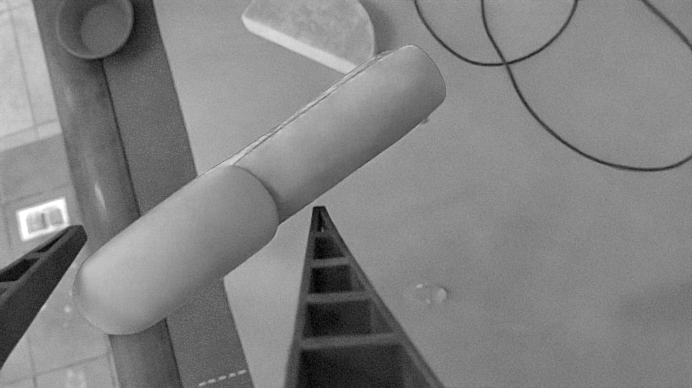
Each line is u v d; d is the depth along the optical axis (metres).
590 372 0.433
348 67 0.464
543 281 0.446
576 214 0.450
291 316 0.456
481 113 0.468
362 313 0.113
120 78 0.504
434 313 0.450
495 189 0.458
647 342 0.432
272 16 0.465
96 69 0.507
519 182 0.457
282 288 0.455
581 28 0.471
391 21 0.485
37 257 0.143
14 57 1.325
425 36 0.482
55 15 0.519
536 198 0.453
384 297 0.451
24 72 1.317
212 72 0.494
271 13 0.466
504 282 0.447
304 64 0.489
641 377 0.430
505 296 0.447
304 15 0.463
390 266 0.445
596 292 0.441
